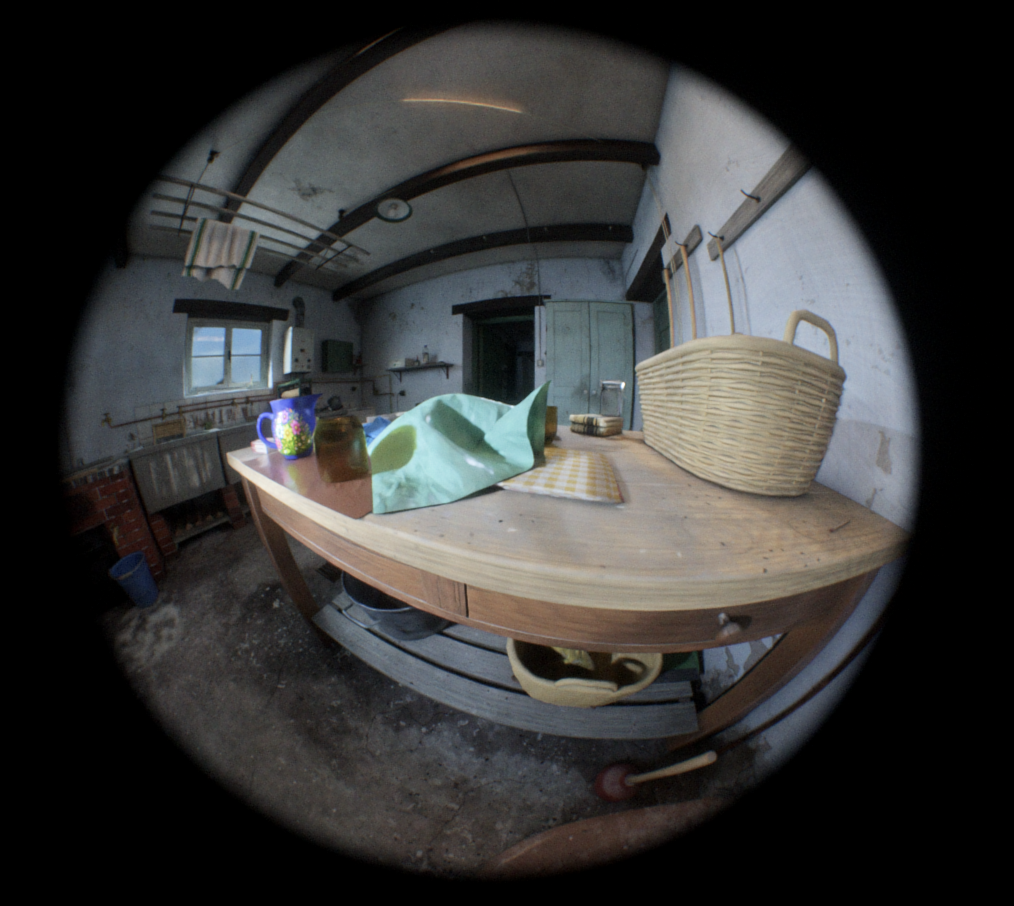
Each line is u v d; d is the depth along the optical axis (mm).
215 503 1271
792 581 67
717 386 211
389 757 258
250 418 1599
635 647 179
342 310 2559
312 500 213
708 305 579
